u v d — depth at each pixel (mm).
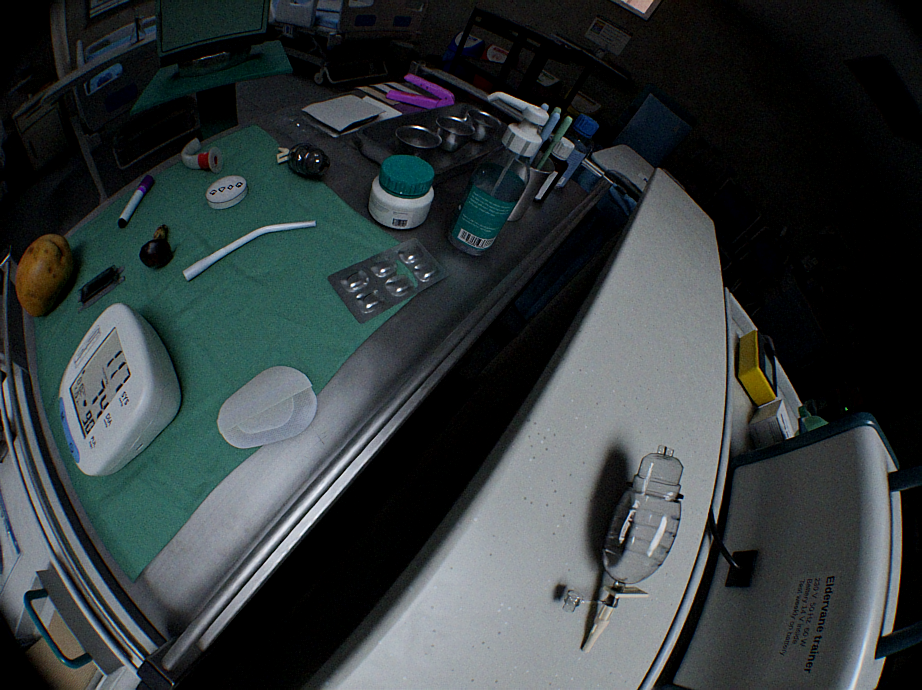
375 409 227
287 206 275
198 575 118
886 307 1347
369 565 309
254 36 324
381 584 220
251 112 1561
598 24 1761
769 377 366
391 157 277
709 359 256
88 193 778
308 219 277
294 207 278
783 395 494
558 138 294
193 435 161
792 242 1988
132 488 118
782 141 1499
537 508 137
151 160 1077
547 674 94
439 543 119
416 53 2845
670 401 205
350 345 240
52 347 104
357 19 1389
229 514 151
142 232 193
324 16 1356
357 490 938
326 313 244
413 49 2813
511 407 351
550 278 1071
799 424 264
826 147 1187
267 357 210
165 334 177
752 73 1276
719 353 271
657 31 1530
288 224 258
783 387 487
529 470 144
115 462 105
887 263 1168
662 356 224
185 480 144
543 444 153
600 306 218
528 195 349
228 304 212
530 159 314
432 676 82
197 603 106
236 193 246
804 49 628
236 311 213
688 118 1600
